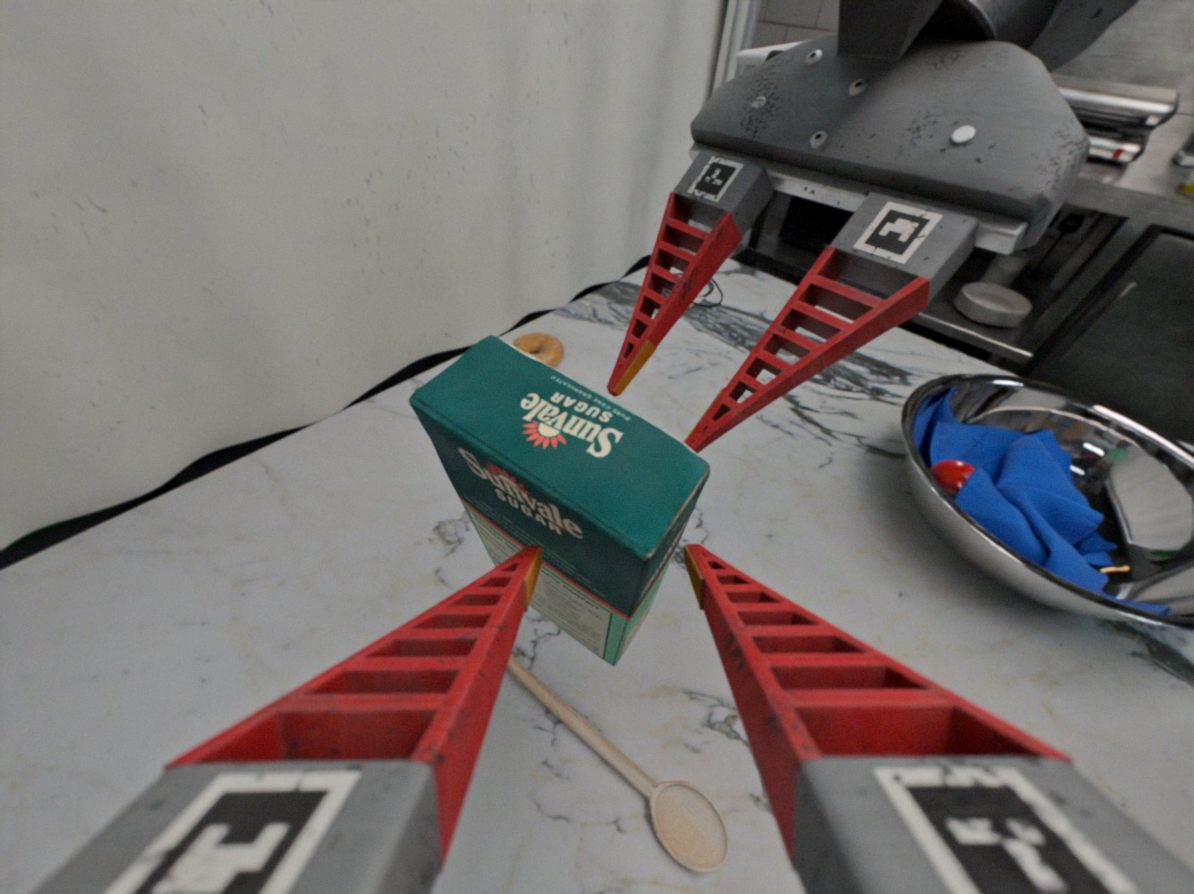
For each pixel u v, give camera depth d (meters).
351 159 0.512
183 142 0.402
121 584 0.458
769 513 0.561
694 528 0.540
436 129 0.554
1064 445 0.605
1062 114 0.132
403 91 0.513
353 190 0.528
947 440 0.632
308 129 0.465
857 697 0.073
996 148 0.138
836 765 0.060
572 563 0.157
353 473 0.567
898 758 0.061
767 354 0.168
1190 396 1.036
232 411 0.561
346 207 0.530
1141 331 1.033
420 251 0.630
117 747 0.369
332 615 0.448
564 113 0.656
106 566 0.469
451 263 0.662
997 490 0.536
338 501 0.538
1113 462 0.575
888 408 0.711
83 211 0.394
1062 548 0.472
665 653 0.440
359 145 0.512
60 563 0.469
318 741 0.073
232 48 0.397
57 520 0.499
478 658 0.085
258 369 0.546
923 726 0.072
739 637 0.091
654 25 0.694
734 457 0.622
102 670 0.405
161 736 0.375
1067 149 0.130
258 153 0.443
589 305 0.871
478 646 0.089
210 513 0.518
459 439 0.134
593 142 0.738
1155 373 1.053
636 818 0.355
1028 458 0.575
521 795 0.361
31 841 0.330
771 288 0.958
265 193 0.461
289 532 0.507
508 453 0.129
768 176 0.190
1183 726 0.424
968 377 0.605
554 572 0.177
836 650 0.092
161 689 0.397
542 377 0.147
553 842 0.343
